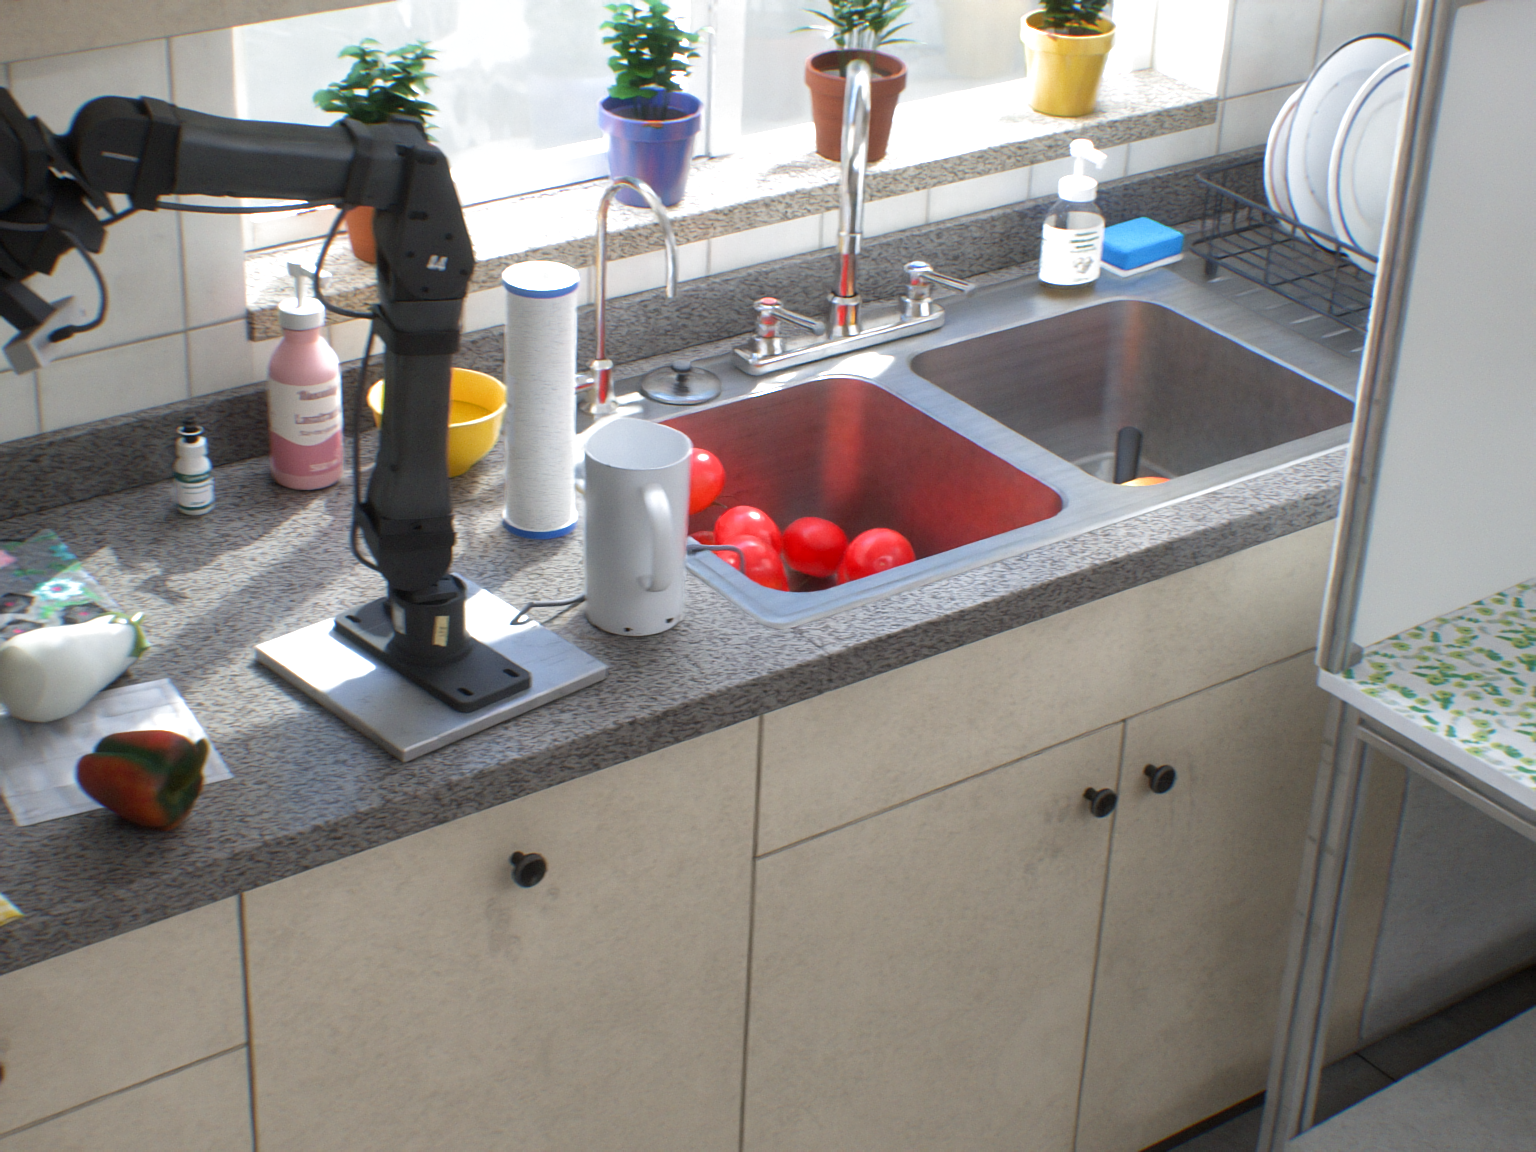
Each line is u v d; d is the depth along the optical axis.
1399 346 2.531
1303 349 3.057
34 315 2.109
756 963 2.586
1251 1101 3.333
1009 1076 2.899
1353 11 3.431
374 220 2.218
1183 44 3.369
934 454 2.882
